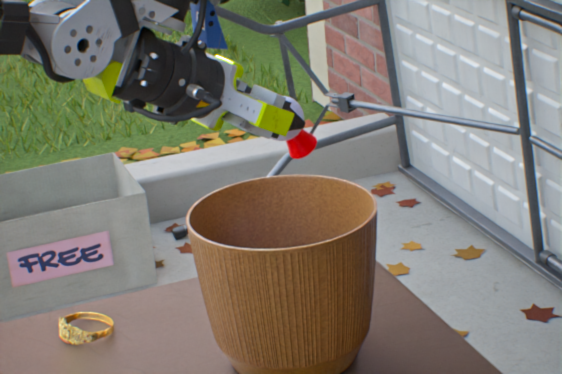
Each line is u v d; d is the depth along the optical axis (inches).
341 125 147.82
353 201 53.03
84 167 132.09
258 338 49.49
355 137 144.56
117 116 172.67
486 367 51.23
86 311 58.54
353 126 147.17
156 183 137.80
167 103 44.61
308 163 143.45
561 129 108.52
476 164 126.76
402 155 140.58
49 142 164.25
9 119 175.37
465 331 111.17
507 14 107.67
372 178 145.84
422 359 52.17
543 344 108.55
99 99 181.38
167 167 139.77
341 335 49.96
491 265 123.00
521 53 108.99
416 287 119.97
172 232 134.69
